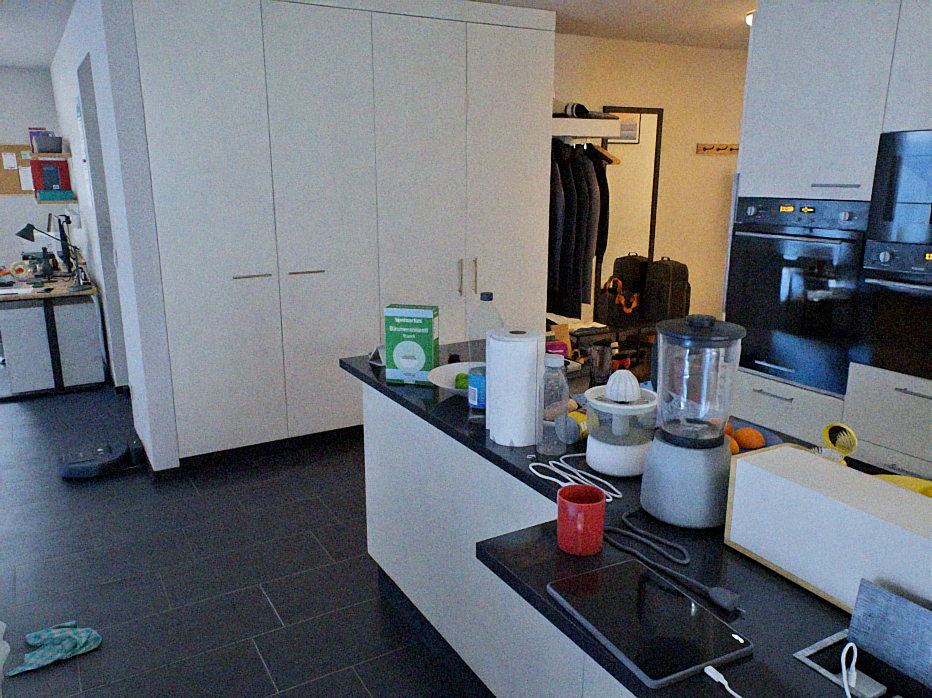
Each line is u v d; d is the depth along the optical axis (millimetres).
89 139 4704
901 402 2771
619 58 5304
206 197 3532
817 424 3080
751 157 3199
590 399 1536
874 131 2739
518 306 4584
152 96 3331
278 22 3533
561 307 5049
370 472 2600
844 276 2885
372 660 2363
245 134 3561
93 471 3710
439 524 2163
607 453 1534
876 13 2688
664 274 5594
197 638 2479
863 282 2823
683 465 1304
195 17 3353
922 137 2588
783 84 3031
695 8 4255
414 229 4115
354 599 2691
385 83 3857
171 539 3130
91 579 2836
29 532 3202
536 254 4569
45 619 2594
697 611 1069
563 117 4629
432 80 3985
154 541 3114
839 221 2891
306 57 3630
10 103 6992
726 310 3391
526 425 1709
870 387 2866
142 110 3322
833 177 2893
